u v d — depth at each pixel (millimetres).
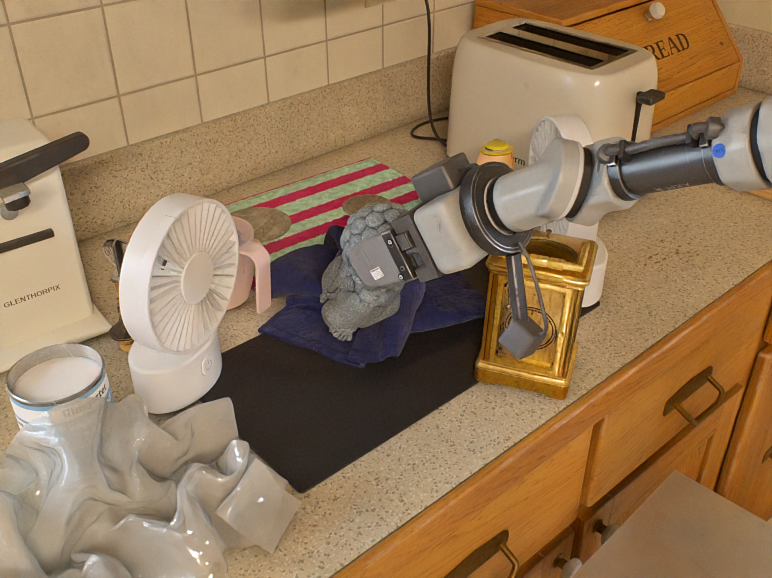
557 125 840
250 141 1162
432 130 1255
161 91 1055
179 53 1049
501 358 799
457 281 958
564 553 979
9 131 803
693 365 1007
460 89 1141
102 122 1019
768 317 1207
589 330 890
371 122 1303
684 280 970
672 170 493
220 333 889
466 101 1139
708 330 930
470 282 965
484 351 802
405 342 871
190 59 1063
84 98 991
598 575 830
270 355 854
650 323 900
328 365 840
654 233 1061
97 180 1030
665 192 1155
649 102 1012
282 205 1121
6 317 837
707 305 929
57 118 979
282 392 806
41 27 924
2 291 822
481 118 1129
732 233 1060
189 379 775
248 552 651
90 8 951
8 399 803
